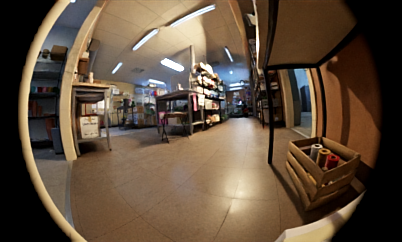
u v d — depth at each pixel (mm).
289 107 1477
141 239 125
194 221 254
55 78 528
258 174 519
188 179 577
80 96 735
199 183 529
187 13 1682
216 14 1751
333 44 142
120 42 2052
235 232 178
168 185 507
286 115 1536
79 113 1191
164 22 1856
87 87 774
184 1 1314
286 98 1508
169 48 3071
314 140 394
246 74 6243
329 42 153
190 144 1388
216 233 188
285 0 107
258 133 1549
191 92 2066
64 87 434
